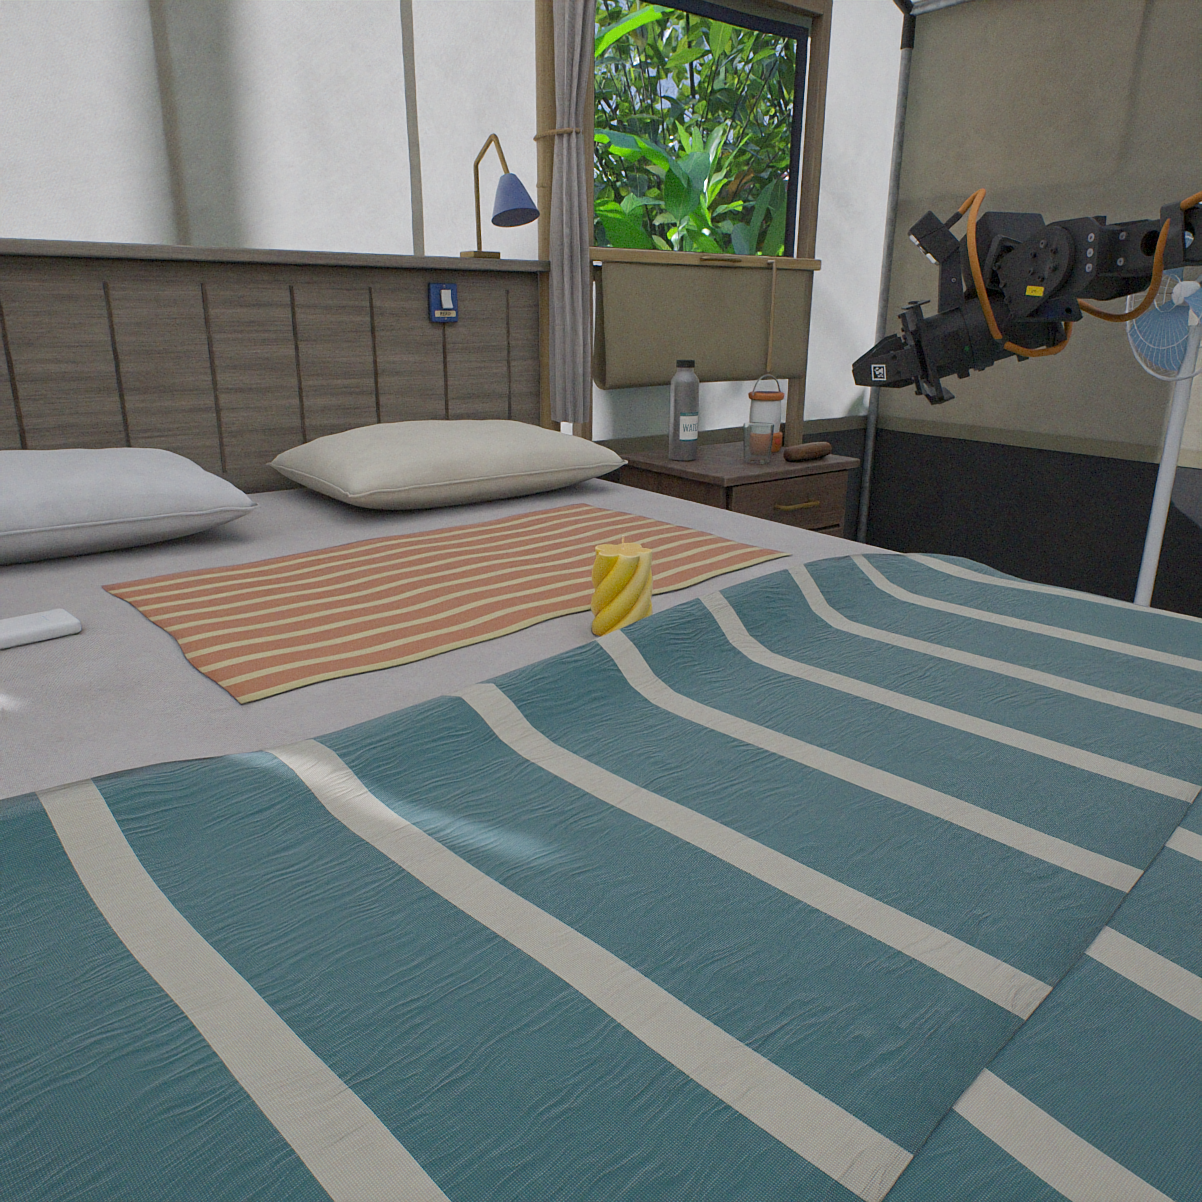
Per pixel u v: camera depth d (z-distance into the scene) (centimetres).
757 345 266.7
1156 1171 40.3
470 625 108.9
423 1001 49.6
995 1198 39.0
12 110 160.0
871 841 64.9
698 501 216.6
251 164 184.5
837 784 72.6
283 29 182.3
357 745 74.4
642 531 155.4
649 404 259.2
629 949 53.8
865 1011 49.1
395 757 73.6
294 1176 39.6
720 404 276.7
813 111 264.3
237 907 57.2
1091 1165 40.6
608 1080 44.6
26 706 86.7
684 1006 49.4
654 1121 42.4
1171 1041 47.5
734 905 57.8
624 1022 48.3
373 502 157.9
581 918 56.5
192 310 174.3
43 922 55.7
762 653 99.3
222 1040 46.9
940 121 282.2
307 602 117.0
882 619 111.2
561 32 196.2
